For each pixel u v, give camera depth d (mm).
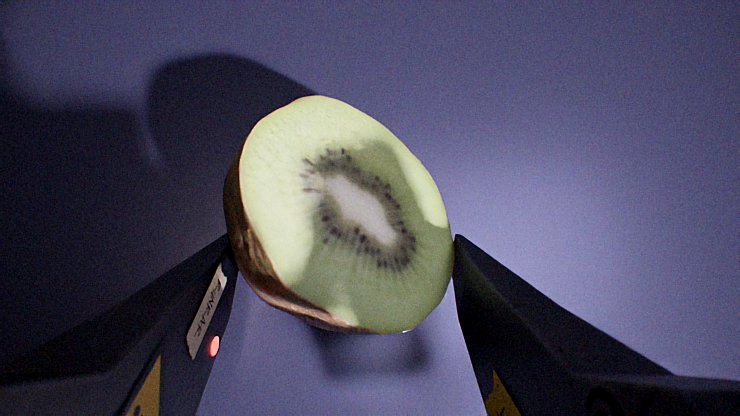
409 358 136
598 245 151
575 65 166
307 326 135
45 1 150
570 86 164
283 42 156
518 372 90
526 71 163
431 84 158
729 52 175
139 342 78
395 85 157
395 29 162
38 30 147
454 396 135
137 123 144
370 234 109
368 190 113
